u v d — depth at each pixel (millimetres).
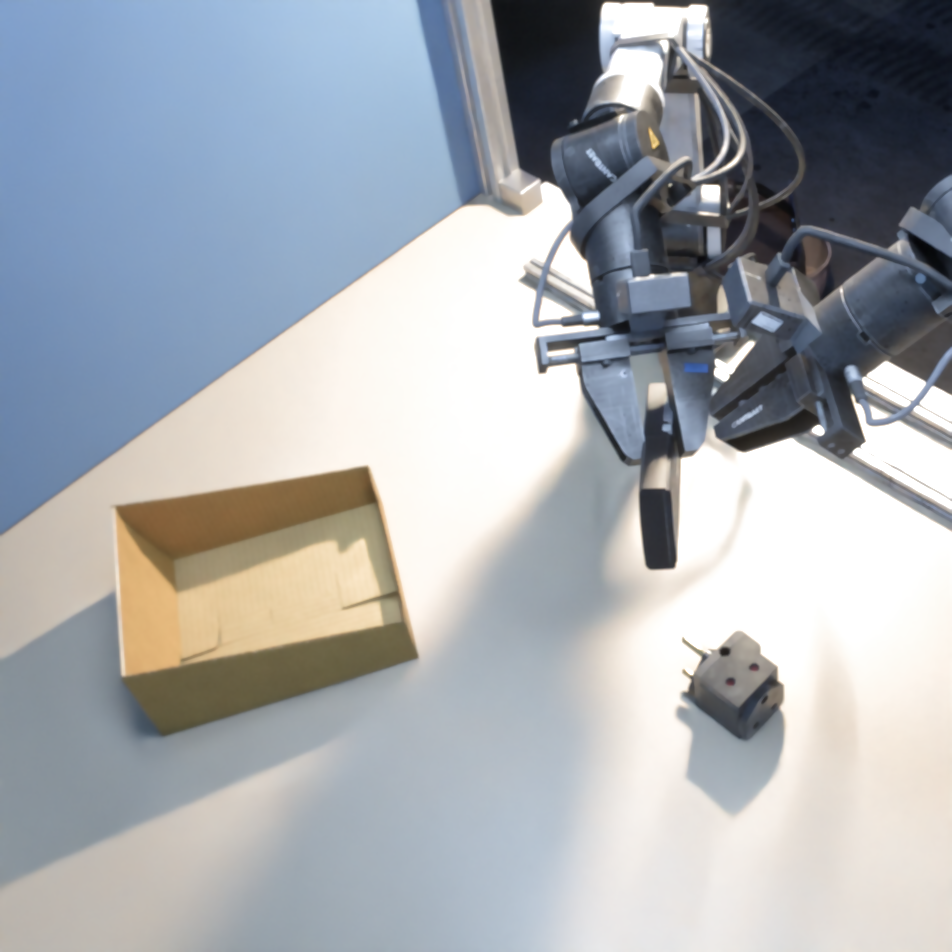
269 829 1105
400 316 1535
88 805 1116
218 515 1269
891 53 3283
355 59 1424
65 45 1142
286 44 1340
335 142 1454
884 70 3231
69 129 1182
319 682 1191
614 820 1116
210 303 1409
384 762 1150
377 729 1172
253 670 1145
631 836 1107
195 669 1115
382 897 1067
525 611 1260
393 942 1042
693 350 920
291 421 1422
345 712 1183
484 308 1545
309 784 1134
